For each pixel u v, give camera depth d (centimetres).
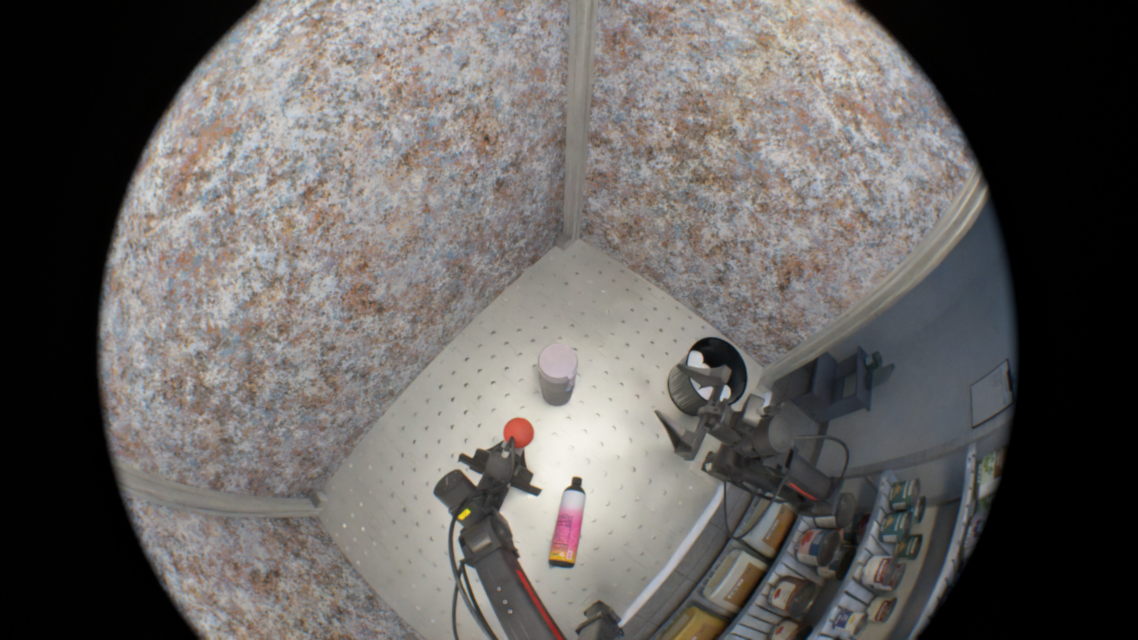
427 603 48.0
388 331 53.8
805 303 49.2
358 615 34.6
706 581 97.9
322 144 20.7
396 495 59.6
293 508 44.1
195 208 9.0
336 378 47.0
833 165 24.8
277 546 31.4
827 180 27.8
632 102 42.8
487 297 78.2
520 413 69.2
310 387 41.6
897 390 78.7
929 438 41.3
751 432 37.2
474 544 33.1
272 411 34.5
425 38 18.7
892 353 93.2
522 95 39.1
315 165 21.9
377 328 50.5
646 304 81.9
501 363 74.3
